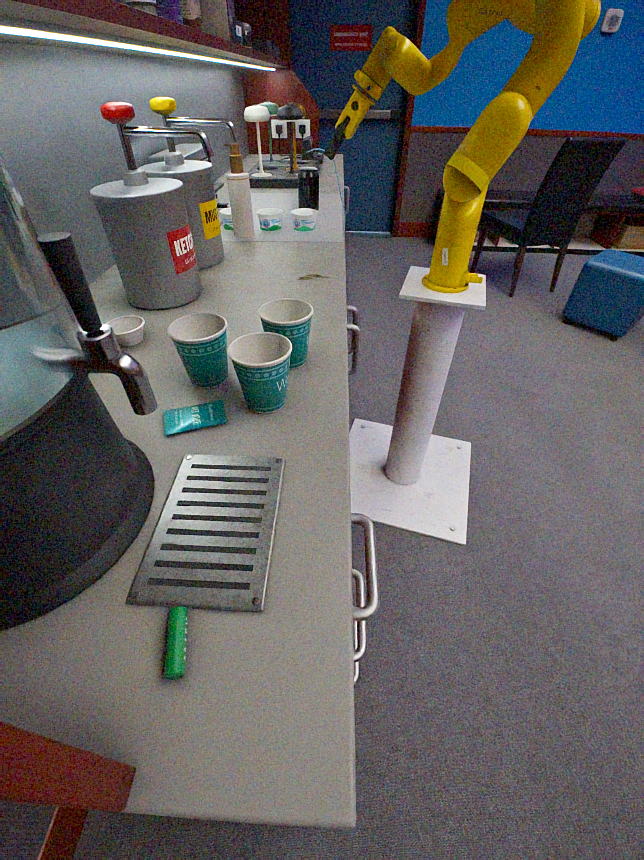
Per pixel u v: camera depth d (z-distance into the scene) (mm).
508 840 813
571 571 1278
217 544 350
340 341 624
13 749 139
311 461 432
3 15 354
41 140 644
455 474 1578
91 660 283
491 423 1826
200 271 849
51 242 192
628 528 1399
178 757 242
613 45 2858
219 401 504
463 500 1482
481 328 2509
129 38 579
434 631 1143
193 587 321
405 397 1272
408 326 2525
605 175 3460
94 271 814
